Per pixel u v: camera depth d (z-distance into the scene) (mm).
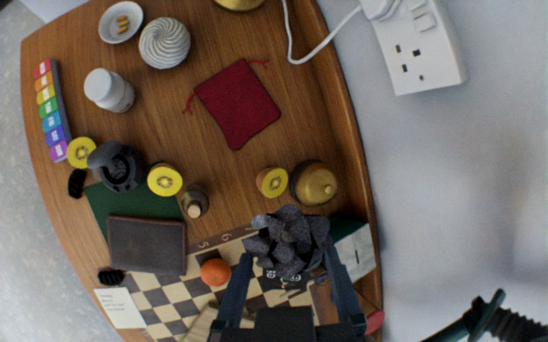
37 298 798
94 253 318
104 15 287
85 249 313
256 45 377
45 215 856
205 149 365
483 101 148
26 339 691
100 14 300
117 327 324
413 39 179
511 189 131
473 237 185
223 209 376
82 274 310
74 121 303
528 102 98
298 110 401
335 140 423
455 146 198
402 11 175
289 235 203
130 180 310
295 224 199
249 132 376
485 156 160
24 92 265
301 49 398
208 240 371
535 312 68
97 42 305
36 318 772
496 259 148
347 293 145
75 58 295
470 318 119
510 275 124
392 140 300
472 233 187
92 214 318
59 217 298
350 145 377
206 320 359
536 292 78
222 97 363
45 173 289
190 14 345
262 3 366
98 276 305
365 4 194
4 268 715
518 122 114
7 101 743
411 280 313
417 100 235
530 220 106
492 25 108
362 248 347
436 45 157
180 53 298
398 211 324
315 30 353
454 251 217
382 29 212
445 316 227
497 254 148
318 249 205
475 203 181
